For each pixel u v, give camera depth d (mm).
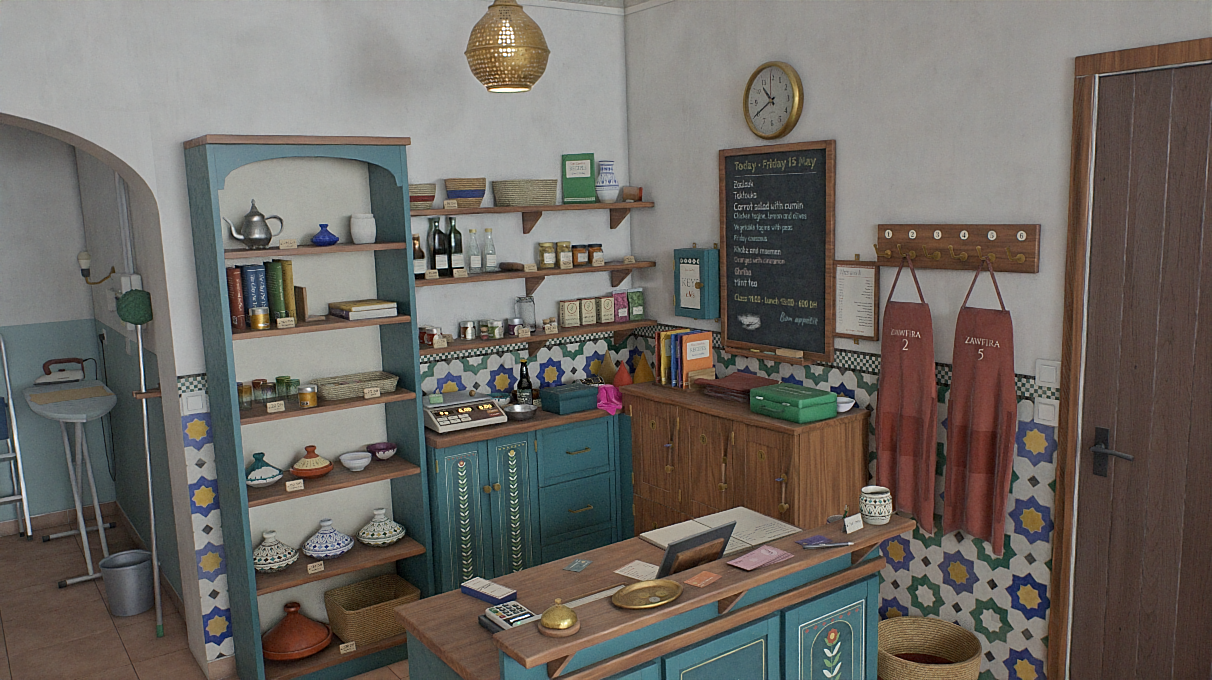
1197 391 2560
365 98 3725
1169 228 2569
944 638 3268
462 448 3702
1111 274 2711
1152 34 2544
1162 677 2728
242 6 3421
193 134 3373
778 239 3744
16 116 3074
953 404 3133
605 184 4277
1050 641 2986
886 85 3259
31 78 3070
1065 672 2965
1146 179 2603
